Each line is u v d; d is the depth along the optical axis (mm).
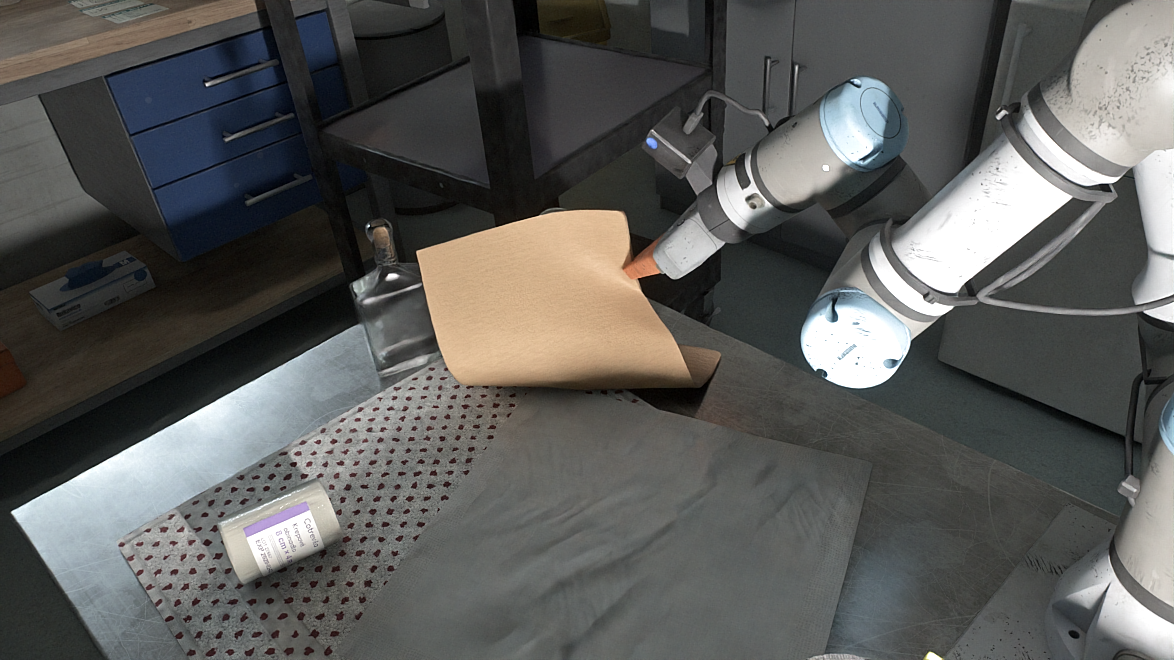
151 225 2031
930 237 502
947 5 1838
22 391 1969
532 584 664
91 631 675
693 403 829
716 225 709
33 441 2107
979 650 594
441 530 716
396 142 1690
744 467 749
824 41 2077
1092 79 410
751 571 668
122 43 1705
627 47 3132
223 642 652
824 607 639
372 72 2598
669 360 814
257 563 666
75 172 2399
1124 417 1770
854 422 792
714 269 2127
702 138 709
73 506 783
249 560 663
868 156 595
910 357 2108
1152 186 517
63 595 706
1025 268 503
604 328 828
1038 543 660
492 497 744
